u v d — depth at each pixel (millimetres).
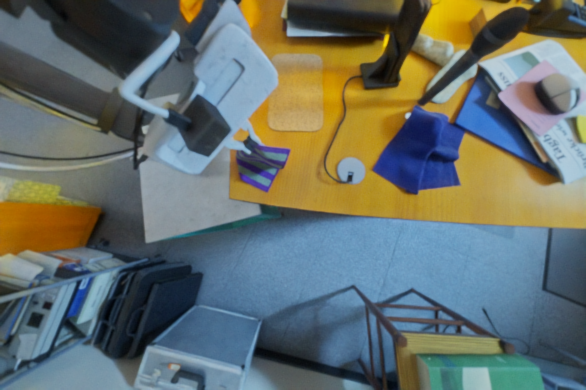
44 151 1167
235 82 174
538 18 435
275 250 1044
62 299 627
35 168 231
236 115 199
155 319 785
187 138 138
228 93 178
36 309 606
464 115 396
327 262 1031
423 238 1062
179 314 891
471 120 393
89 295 726
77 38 109
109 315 769
